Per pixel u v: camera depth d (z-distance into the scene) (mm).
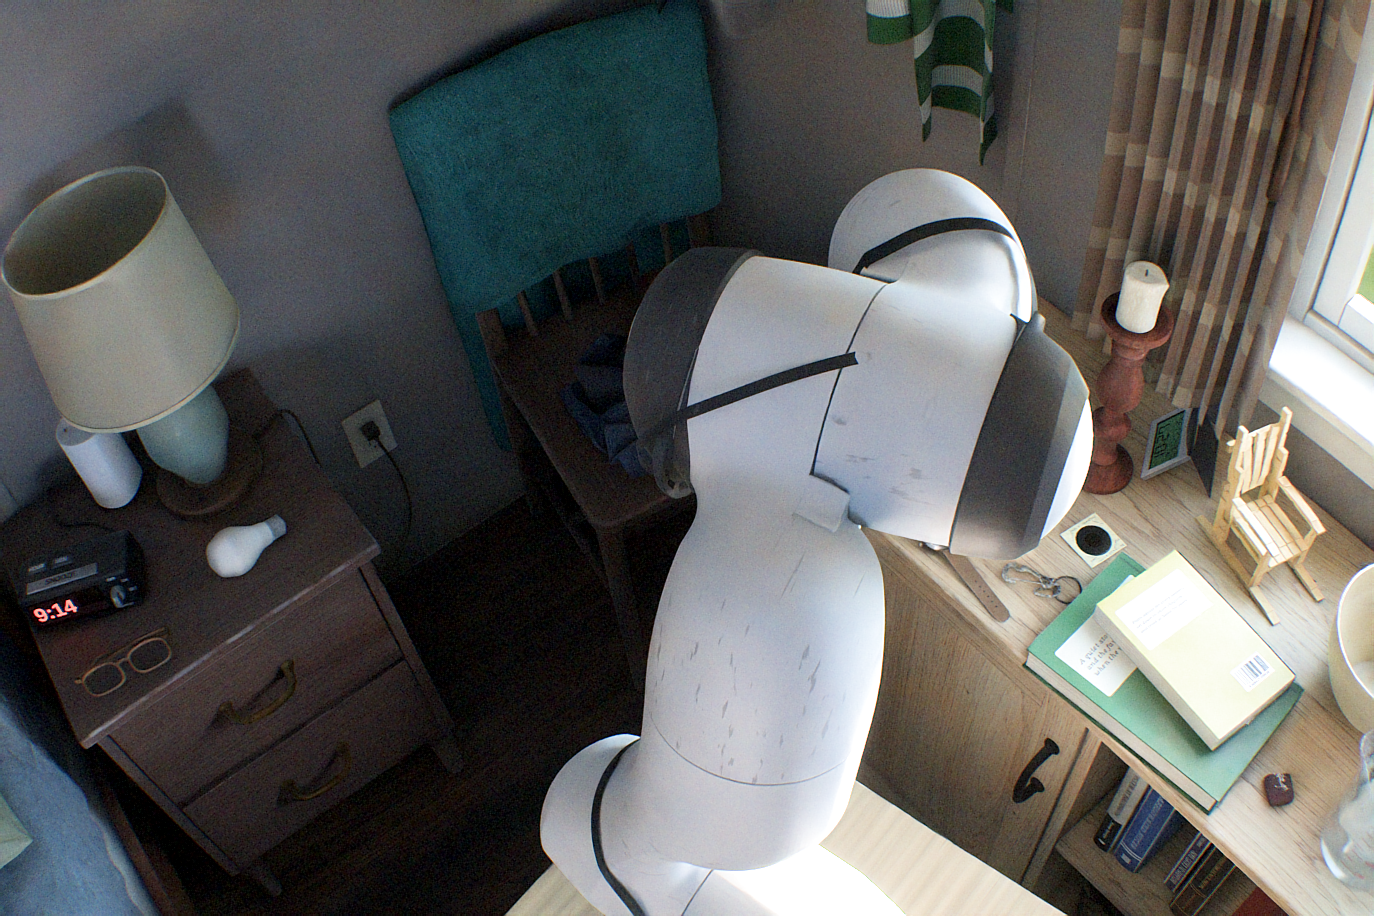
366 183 1623
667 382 546
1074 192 1335
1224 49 932
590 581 2142
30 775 1304
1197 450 1252
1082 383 529
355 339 1785
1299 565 1200
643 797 626
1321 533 1144
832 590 510
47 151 1267
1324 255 1142
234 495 1485
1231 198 1048
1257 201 1008
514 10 1595
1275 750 1084
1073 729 1189
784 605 504
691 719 544
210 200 1474
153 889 1485
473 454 2113
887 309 529
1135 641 1108
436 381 1949
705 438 544
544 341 1862
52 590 1360
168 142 1379
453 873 1829
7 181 1251
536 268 1771
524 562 2177
